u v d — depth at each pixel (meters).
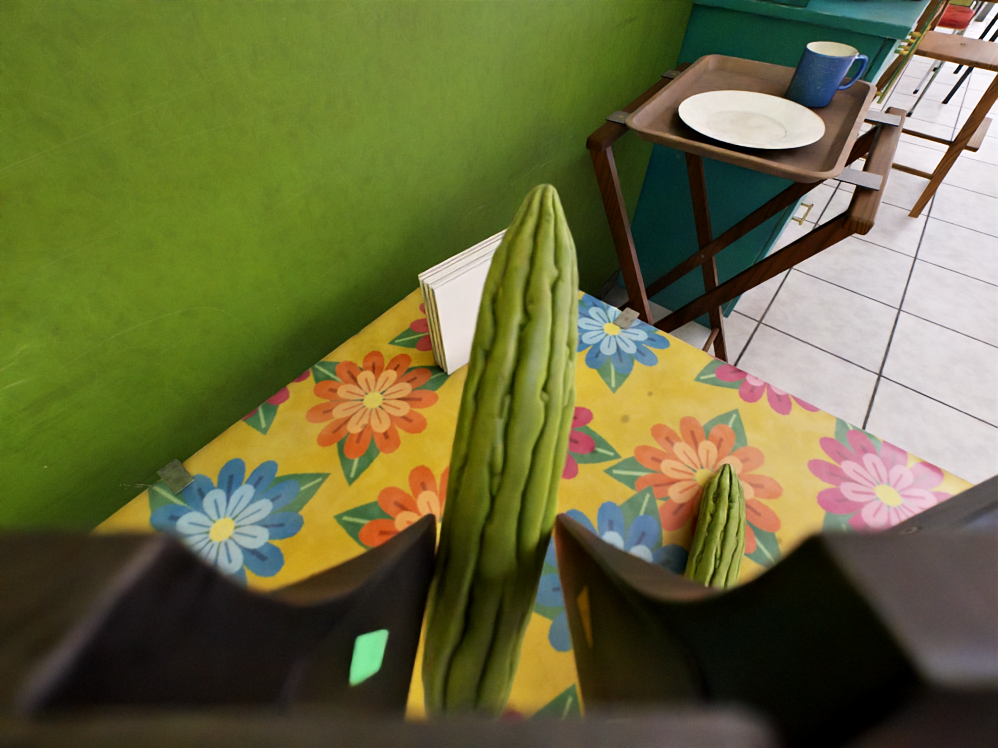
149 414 0.455
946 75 3.077
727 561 0.313
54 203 0.317
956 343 1.504
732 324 1.552
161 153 0.353
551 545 0.356
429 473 0.394
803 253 0.684
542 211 0.143
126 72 0.313
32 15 0.267
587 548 0.098
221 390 0.510
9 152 0.288
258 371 0.539
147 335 0.414
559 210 0.147
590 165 0.992
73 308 0.358
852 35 0.871
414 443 0.413
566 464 0.401
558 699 0.294
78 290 0.354
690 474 0.395
